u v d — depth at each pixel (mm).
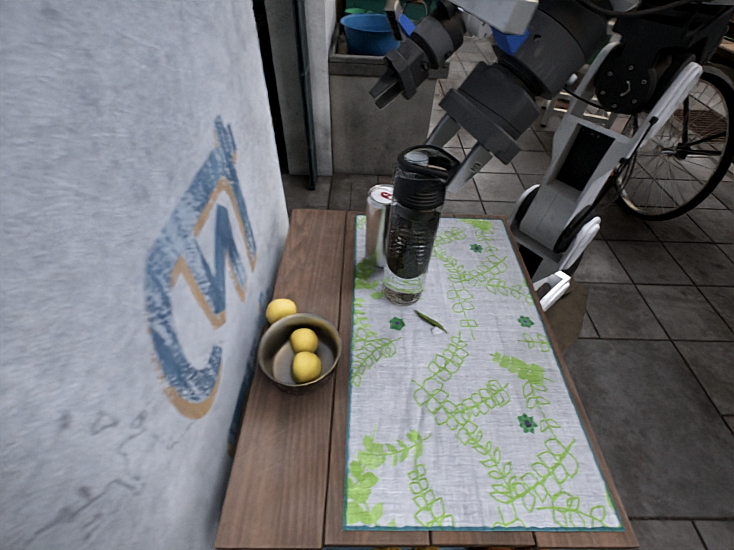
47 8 200
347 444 441
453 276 638
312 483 412
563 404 487
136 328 288
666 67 649
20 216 187
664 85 655
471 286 624
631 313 1532
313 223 723
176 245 347
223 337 476
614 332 1461
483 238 712
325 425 456
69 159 218
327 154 2043
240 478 412
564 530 390
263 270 665
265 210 667
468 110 393
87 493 240
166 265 327
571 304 1332
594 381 1309
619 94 700
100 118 242
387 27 1886
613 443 1163
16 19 182
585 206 869
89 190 234
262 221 649
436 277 634
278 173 763
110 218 255
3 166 178
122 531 278
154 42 302
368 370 508
